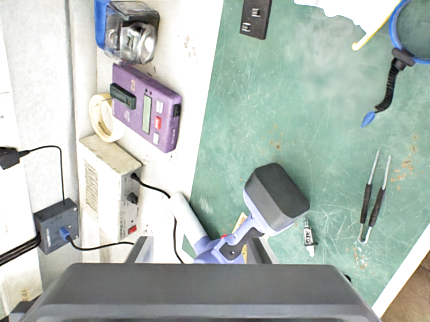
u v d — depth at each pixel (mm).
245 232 500
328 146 436
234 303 92
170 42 560
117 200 707
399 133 377
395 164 390
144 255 146
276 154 492
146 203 765
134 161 715
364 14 352
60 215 823
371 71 375
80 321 86
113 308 89
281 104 461
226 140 546
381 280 448
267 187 441
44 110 710
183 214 629
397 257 424
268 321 89
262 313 90
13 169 680
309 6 396
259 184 442
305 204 461
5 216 714
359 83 387
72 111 765
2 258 753
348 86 396
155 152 682
